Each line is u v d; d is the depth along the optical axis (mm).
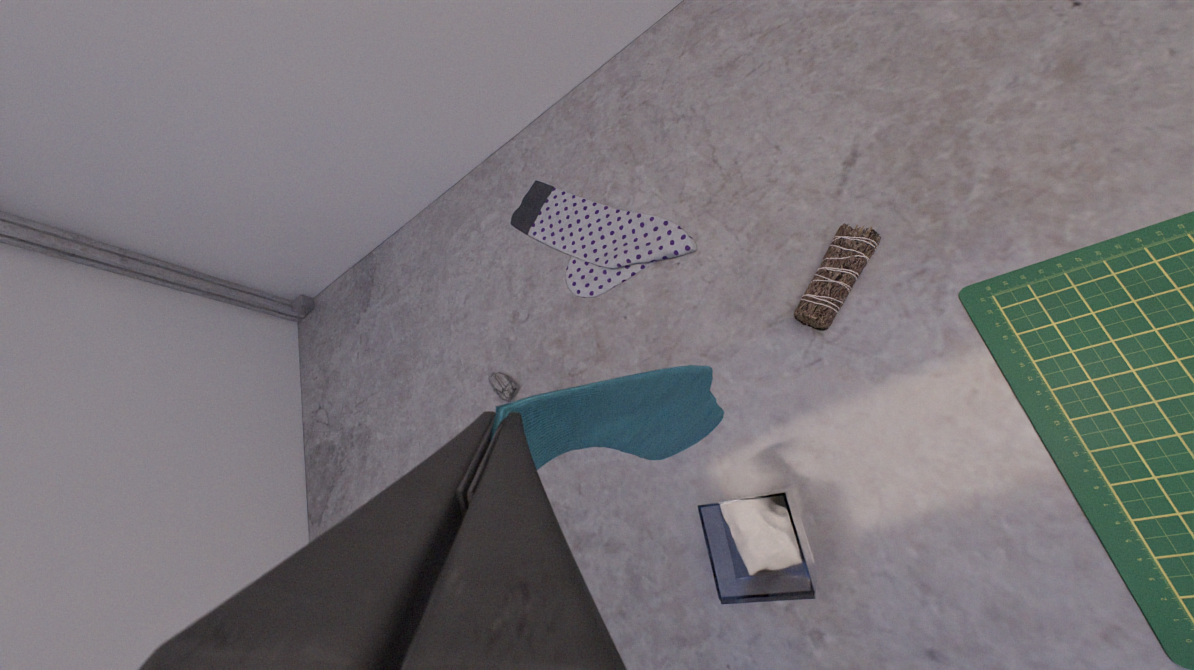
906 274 428
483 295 690
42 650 470
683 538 466
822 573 402
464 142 725
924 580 369
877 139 470
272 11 503
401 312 775
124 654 516
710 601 439
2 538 482
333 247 824
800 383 449
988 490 363
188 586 590
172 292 748
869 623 379
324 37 540
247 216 712
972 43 449
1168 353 333
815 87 517
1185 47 372
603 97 671
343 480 740
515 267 673
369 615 67
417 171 743
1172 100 368
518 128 735
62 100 511
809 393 443
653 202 584
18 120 513
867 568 388
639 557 482
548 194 673
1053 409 355
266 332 858
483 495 91
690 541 462
